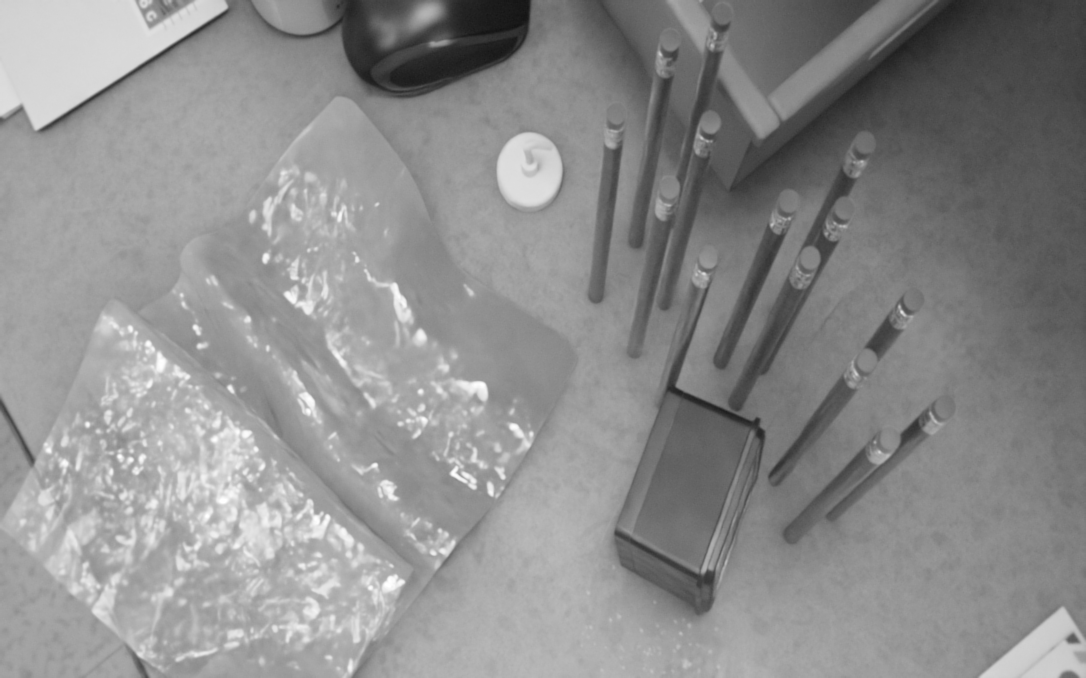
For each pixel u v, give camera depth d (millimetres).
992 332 679
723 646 648
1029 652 647
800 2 709
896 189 693
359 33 680
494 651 648
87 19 704
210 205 691
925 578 655
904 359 676
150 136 698
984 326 679
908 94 703
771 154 692
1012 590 654
